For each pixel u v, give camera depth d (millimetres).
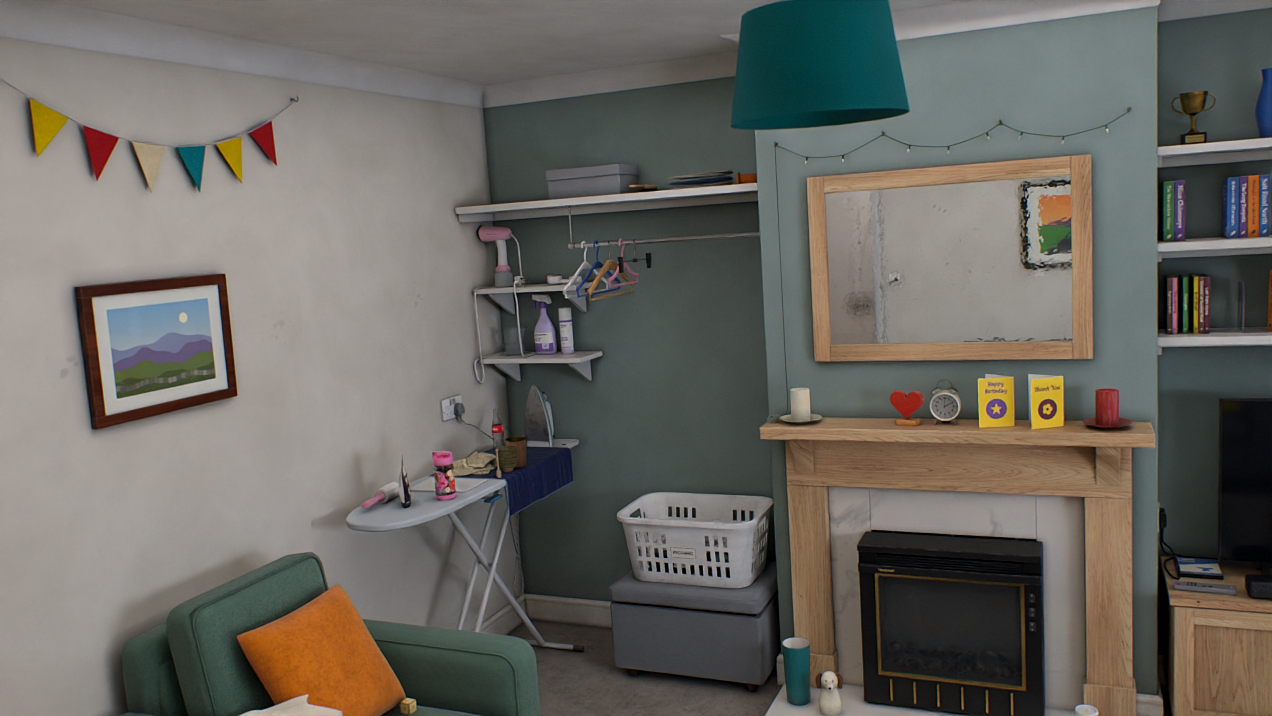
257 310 3267
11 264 2514
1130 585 3330
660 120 4200
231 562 3156
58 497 2623
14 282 2520
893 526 3669
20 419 2531
